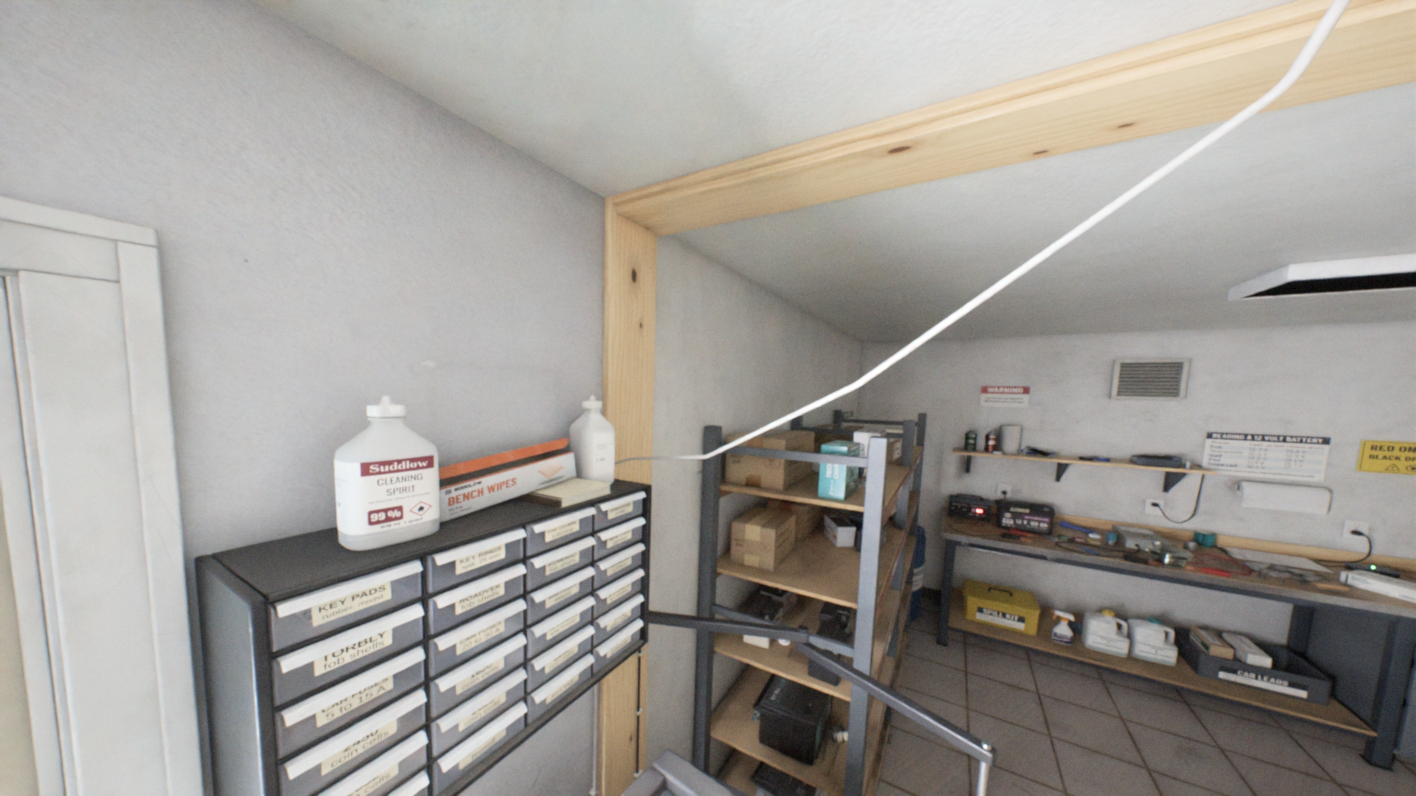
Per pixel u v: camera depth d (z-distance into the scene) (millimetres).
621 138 640
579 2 415
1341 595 1717
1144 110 513
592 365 847
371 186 514
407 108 540
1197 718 1943
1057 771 1653
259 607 333
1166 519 2392
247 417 439
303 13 434
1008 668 2271
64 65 337
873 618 1028
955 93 531
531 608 606
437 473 487
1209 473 2131
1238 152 646
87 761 364
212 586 382
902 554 1701
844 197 757
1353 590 1764
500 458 596
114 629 371
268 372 450
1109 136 566
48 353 334
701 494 1264
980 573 2866
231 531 435
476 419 650
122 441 367
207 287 409
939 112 547
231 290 422
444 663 489
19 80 321
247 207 427
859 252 1139
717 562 1333
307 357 476
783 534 1327
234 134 416
